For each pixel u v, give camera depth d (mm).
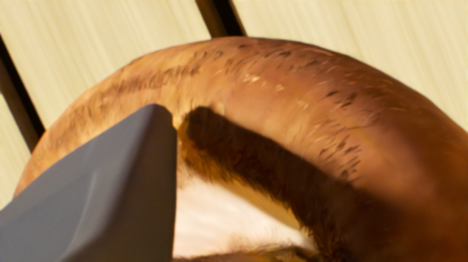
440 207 89
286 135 95
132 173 84
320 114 94
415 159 91
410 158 91
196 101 101
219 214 112
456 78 322
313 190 93
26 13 368
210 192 109
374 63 330
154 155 89
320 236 94
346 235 91
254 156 98
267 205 106
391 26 323
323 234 94
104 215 76
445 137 95
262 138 96
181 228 113
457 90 324
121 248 73
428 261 88
